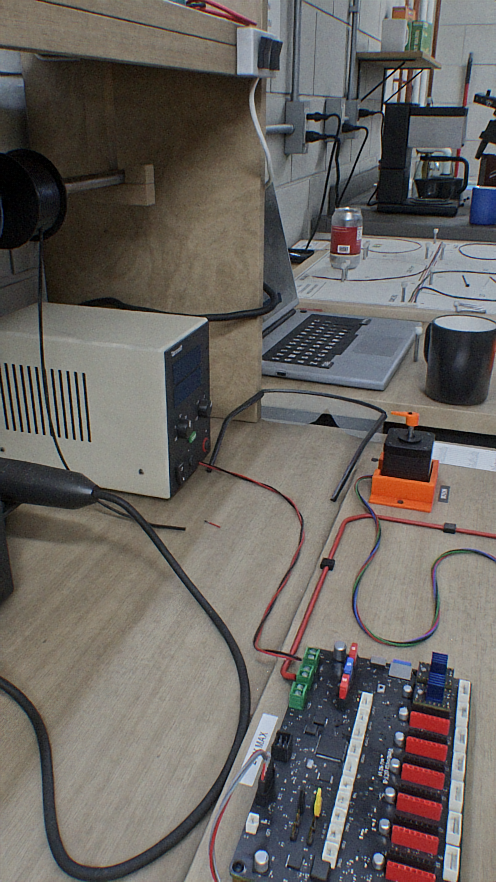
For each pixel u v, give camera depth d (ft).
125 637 1.665
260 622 1.718
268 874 1.079
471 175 14.789
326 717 1.357
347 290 4.591
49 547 2.000
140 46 1.532
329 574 1.827
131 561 1.943
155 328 2.201
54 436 2.046
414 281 4.848
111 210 2.629
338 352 3.449
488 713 1.413
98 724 1.431
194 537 2.054
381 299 4.383
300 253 5.880
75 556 1.962
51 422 2.029
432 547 1.944
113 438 2.185
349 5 7.331
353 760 1.245
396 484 2.151
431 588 1.778
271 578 1.879
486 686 1.479
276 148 5.623
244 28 2.024
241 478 2.365
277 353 3.425
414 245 6.119
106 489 2.305
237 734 1.389
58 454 2.274
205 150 2.442
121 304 2.655
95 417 2.175
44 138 2.599
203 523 2.123
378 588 1.776
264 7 2.235
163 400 2.082
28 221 1.728
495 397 3.076
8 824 1.232
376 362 3.328
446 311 4.142
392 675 1.450
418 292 4.559
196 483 2.348
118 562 1.938
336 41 7.006
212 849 1.070
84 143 2.561
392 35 7.822
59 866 1.157
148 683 1.534
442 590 1.771
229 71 2.031
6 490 1.783
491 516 2.096
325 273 5.054
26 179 1.687
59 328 2.190
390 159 7.170
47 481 1.755
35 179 1.732
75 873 1.138
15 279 2.732
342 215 5.017
